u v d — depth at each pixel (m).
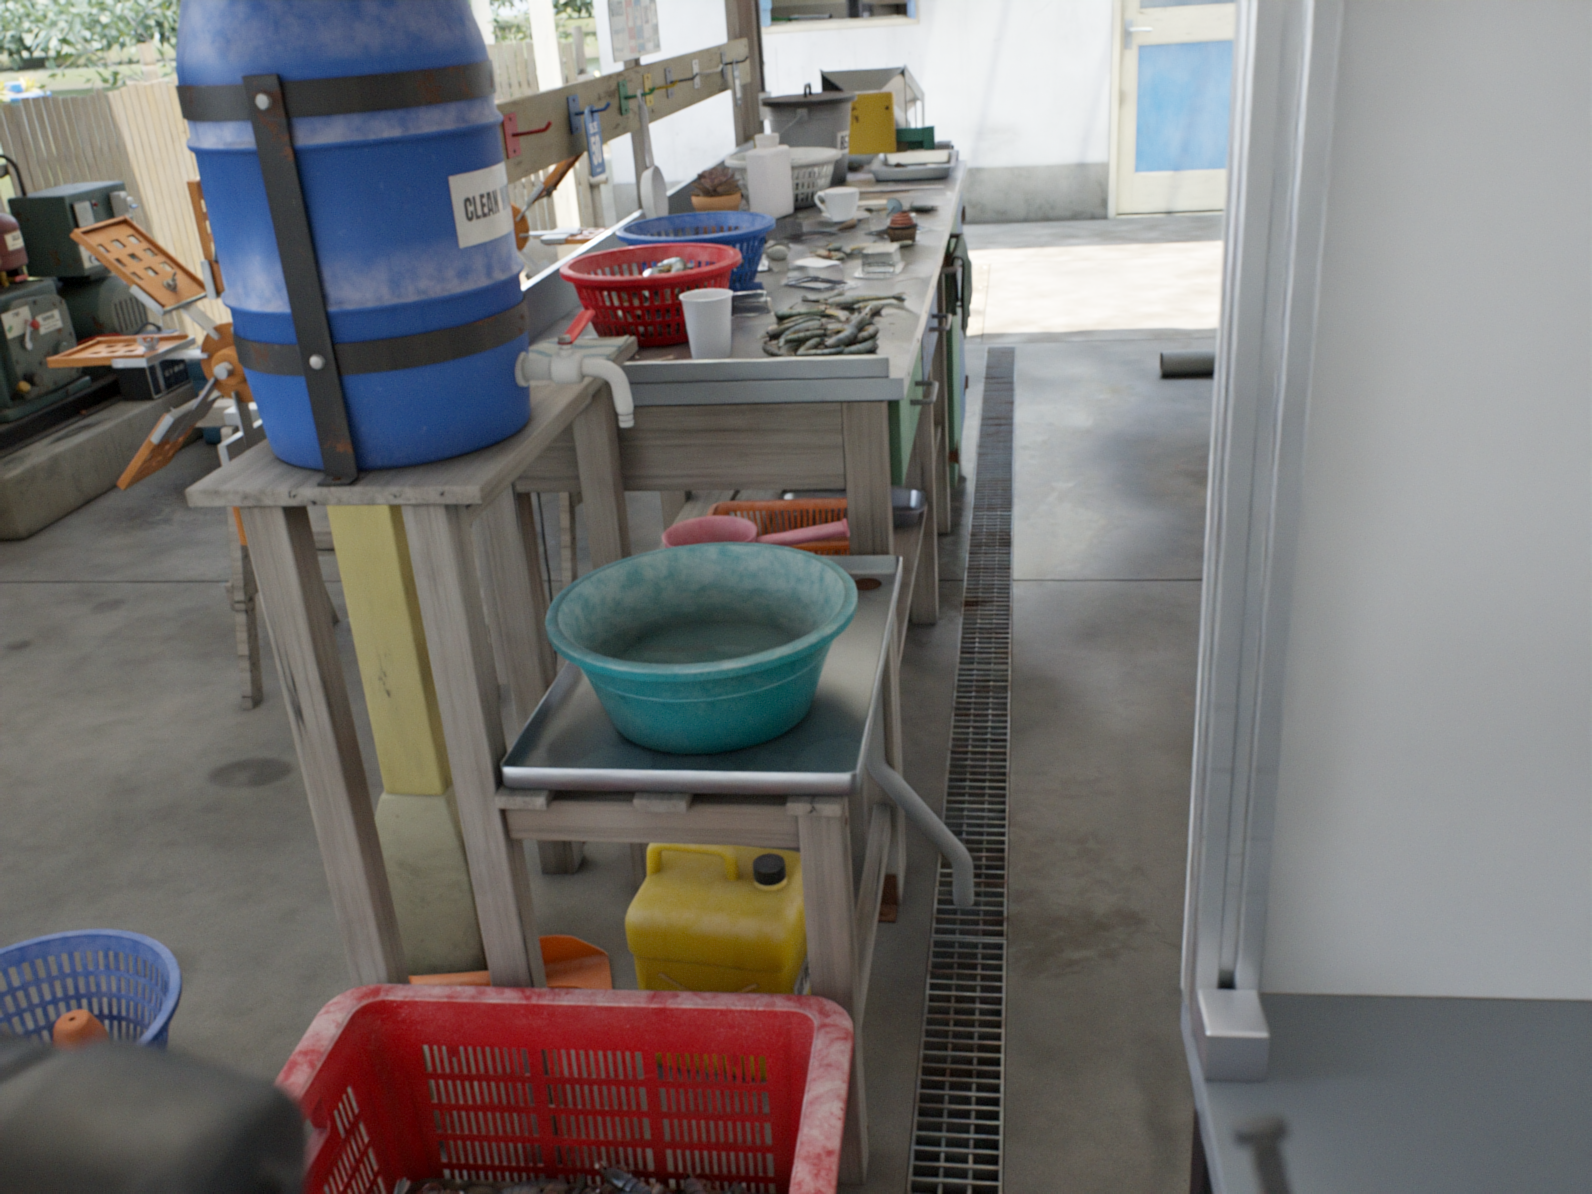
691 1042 1.586
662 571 1.798
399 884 2.071
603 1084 1.621
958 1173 1.747
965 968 2.105
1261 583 0.752
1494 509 0.753
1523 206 0.690
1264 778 0.789
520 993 1.605
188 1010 2.109
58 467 4.243
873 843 2.065
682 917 1.821
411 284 1.391
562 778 1.544
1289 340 0.690
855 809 2.501
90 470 4.388
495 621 2.214
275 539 1.470
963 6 7.665
